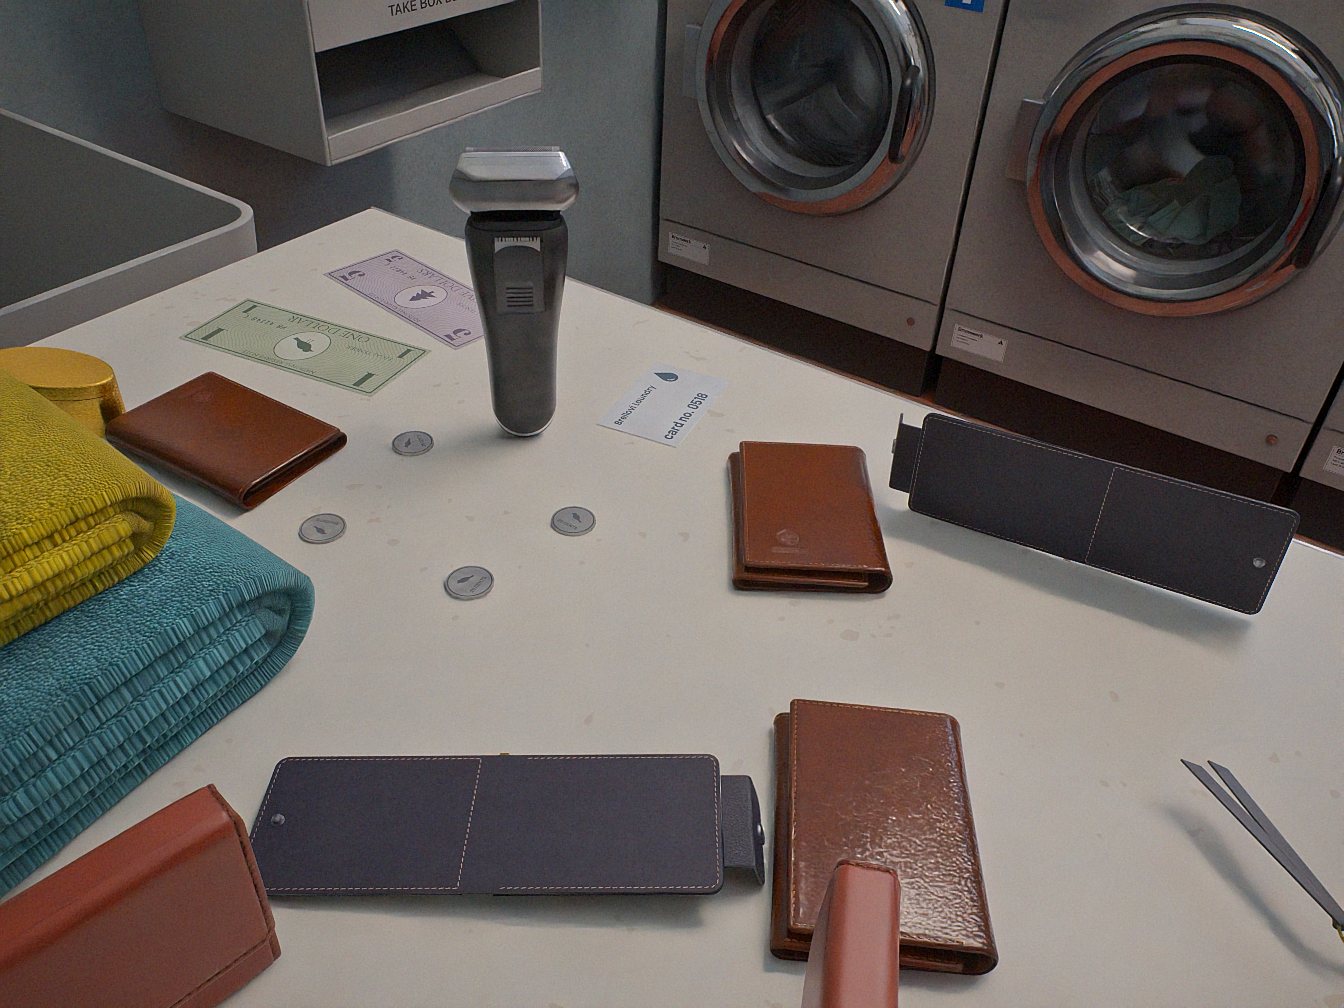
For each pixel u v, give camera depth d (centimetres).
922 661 51.5
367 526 57.8
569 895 39.7
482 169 55.0
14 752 38.0
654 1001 37.8
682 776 43.7
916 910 39.2
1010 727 48.4
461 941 39.2
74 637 41.6
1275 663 52.3
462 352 72.8
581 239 232.5
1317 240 166.4
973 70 193.0
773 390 70.5
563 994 37.8
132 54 138.1
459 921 39.9
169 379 68.6
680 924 40.1
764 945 39.6
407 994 37.6
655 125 239.6
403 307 77.4
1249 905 41.7
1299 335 183.1
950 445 57.6
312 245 85.1
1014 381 220.7
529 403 62.8
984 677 50.8
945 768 44.4
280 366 70.3
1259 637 53.7
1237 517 52.1
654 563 56.3
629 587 54.8
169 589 44.0
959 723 48.5
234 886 34.0
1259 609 53.9
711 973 38.7
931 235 212.6
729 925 40.2
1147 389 202.8
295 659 49.9
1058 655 52.2
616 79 222.0
